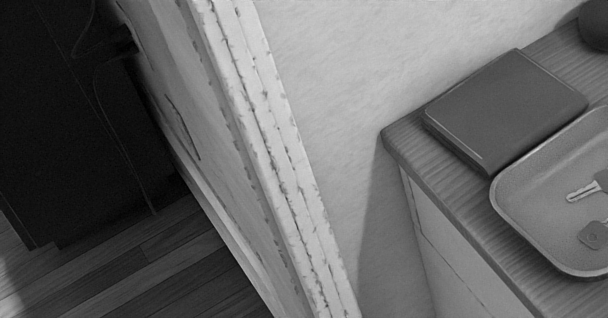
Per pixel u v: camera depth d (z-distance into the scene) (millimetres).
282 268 1003
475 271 914
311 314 1040
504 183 829
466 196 855
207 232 2119
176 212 2172
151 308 2025
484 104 891
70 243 2174
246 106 805
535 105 878
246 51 768
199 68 804
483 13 901
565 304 770
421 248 1048
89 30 1869
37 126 1938
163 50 1516
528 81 898
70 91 1928
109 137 2037
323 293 990
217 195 1912
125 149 1911
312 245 938
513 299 855
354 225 989
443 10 876
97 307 2054
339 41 840
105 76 1947
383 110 913
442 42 898
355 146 923
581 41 940
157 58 1645
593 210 814
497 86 902
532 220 820
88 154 2037
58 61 1876
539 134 861
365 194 969
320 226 933
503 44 938
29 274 2147
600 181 828
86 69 1916
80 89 1936
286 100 822
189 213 2163
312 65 841
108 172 2089
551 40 949
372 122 915
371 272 1046
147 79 2000
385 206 994
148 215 2183
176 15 769
